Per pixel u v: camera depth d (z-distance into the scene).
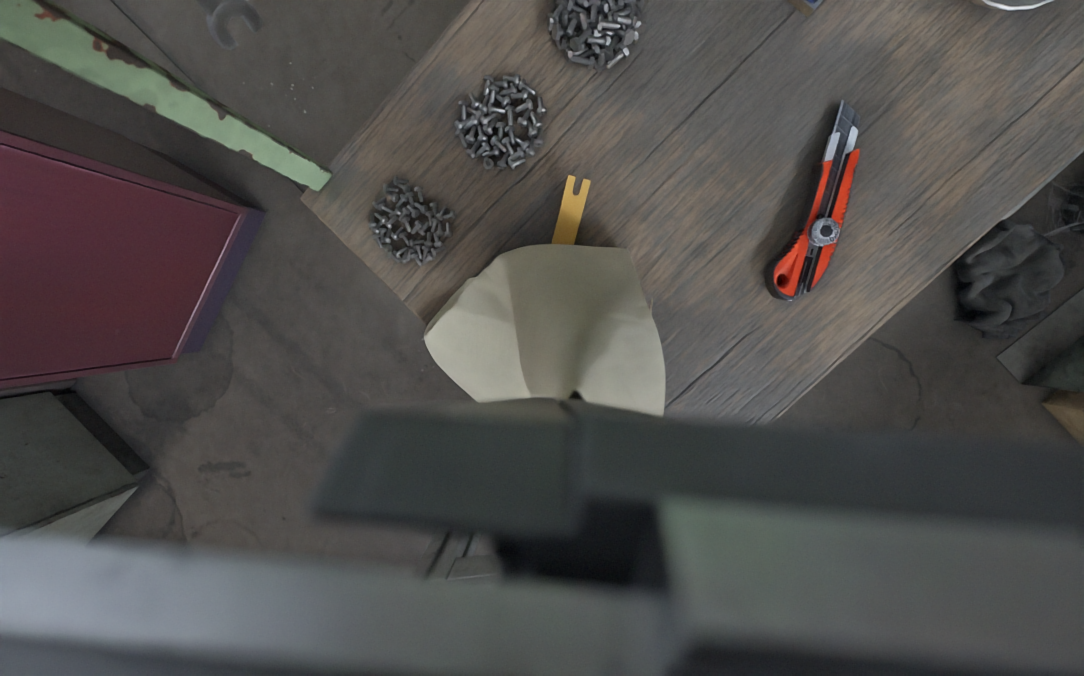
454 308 0.376
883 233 0.352
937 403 1.108
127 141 1.074
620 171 0.366
